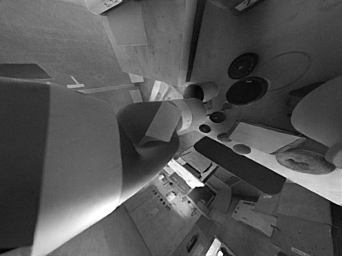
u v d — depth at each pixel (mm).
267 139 214
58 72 1030
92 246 1191
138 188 69
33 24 774
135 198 2661
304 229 643
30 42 819
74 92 54
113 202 51
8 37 751
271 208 931
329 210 628
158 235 2135
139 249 1792
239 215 1407
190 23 217
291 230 687
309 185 279
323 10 124
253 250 1005
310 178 265
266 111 236
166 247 2007
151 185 2937
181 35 227
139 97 2167
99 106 59
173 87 1303
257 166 439
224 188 1353
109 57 1195
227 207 1072
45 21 795
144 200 2632
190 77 348
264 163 337
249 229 1225
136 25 258
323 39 136
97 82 1299
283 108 211
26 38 797
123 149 63
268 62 184
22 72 1034
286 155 251
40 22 786
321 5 123
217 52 228
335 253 490
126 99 2007
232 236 1317
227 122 334
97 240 1295
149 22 260
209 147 541
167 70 325
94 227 1400
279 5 142
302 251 570
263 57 184
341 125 53
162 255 1925
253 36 176
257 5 154
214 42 220
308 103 68
